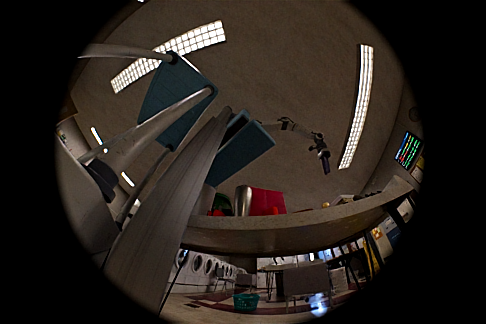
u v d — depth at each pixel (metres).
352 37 0.947
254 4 0.952
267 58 1.358
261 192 0.747
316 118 1.748
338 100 1.527
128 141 0.114
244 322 0.626
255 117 1.854
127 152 0.109
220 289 2.826
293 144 2.067
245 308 1.044
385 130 1.616
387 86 1.164
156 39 1.218
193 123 0.568
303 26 1.042
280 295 2.135
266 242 0.610
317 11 0.872
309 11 0.899
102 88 1.612
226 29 1.175
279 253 0.801
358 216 0.415
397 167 1.471
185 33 1.152
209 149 0.315
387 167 1.775
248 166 2.455
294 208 3.308
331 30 0.983
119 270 0.062
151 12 0.949
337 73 1.308
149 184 3.318
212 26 1.132
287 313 0.790
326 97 1.538
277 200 0.712
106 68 1.382
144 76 1.529
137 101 1.801
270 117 1.830
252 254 0.843
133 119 2.024
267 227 0.398
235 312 0.930
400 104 1.219
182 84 0.463
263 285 4.139
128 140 0.115
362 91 1.296
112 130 2.229
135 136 0.124
